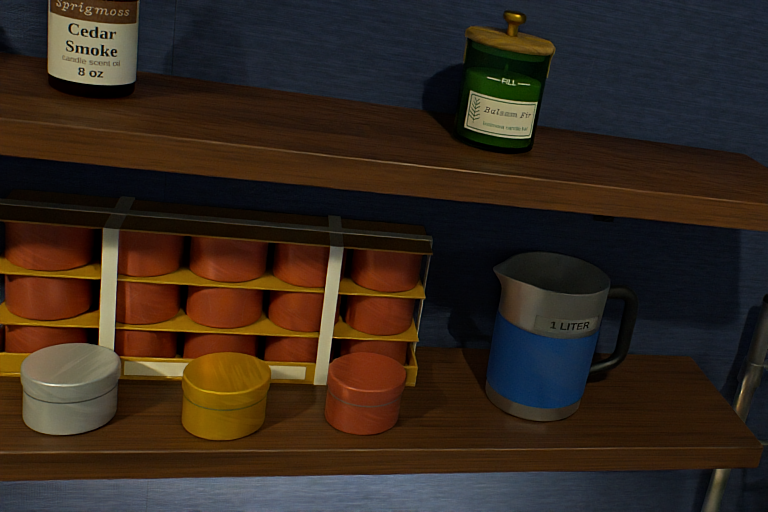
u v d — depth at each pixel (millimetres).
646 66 947
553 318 839
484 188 722
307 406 820
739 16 960
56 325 765
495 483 1085
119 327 783
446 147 763
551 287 941
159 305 796
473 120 773
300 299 828
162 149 632
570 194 749
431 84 880
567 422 891
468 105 774
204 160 644
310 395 838
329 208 893
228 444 742
